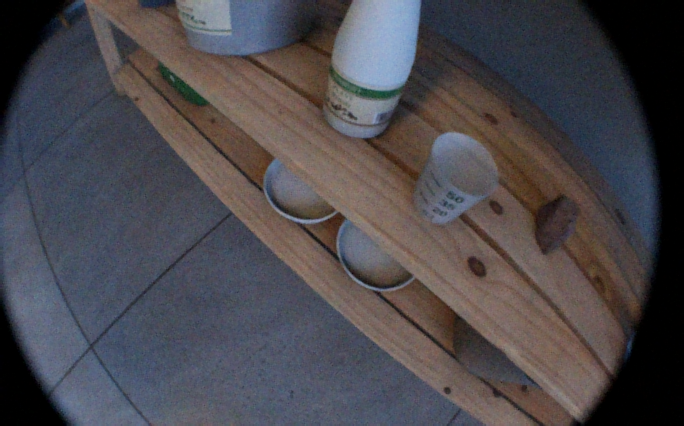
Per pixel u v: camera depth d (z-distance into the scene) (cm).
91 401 36.4
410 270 21.1
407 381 48.2
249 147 54.1
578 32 21.5
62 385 35.7
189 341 47.0
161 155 62.8
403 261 21.0
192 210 58.0
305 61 28.1
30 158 57.4
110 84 72.2
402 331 42.9
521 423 35.7
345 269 44.0
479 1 29.4
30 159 57.2
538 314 19.2
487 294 19.6
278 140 23.3
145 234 54.4
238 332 49.2
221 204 59.4
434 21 36.8
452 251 20.9
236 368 46.2
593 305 20.0
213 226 57.2
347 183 22.3
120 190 57.7
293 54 28.5
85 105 67.7
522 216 23.1
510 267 20.8
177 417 39.9
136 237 53.8
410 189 22.7
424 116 26.8
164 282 50.9
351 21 16.2
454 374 40.2
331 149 23.4
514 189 24.4
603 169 30.0
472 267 20.5
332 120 23.5
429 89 28.6
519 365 18.3
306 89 26.2
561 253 22.0
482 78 31.7
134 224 54.9
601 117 26.1
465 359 38.5
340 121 22.9
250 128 23.9
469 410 37.4
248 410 43.0
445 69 31.0
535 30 26.5
